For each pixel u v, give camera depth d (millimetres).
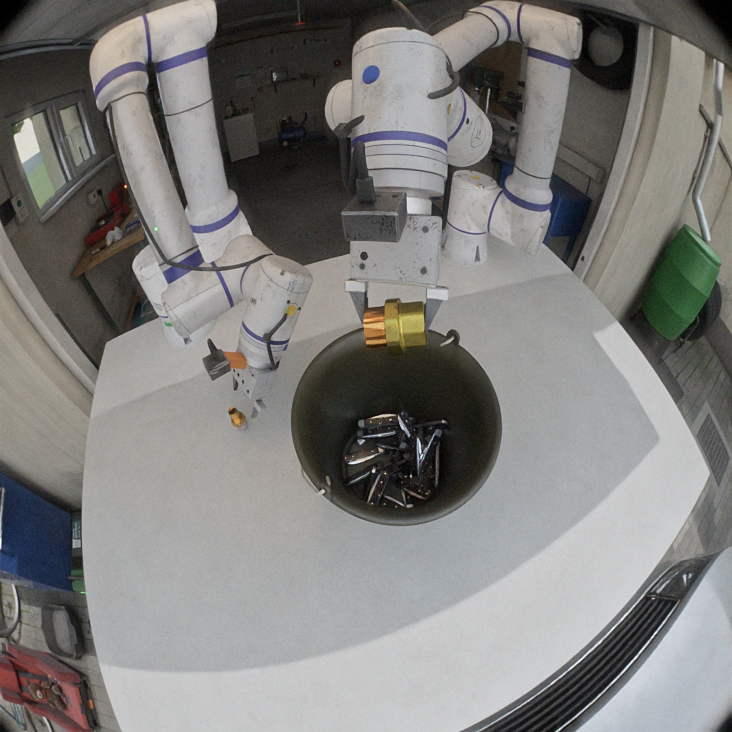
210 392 750
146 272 631
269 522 571
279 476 627
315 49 3610
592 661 427
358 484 610
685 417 1461
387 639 440
